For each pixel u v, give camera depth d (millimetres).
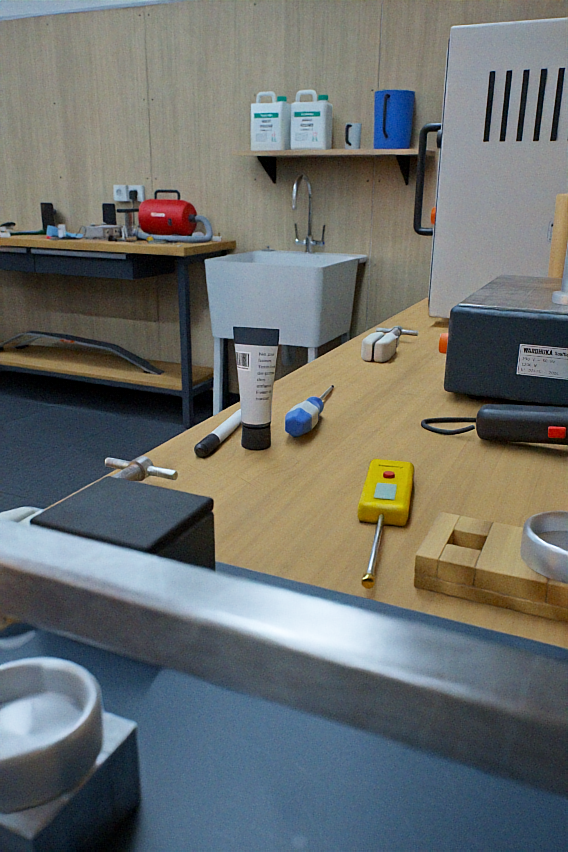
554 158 1311
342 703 203
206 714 379
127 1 3533
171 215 3547
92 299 4162
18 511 563
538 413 785
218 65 3436
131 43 3589
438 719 191
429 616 467
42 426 3622
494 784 337
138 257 3484
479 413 812
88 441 3422
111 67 3674
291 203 3487
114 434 3520
